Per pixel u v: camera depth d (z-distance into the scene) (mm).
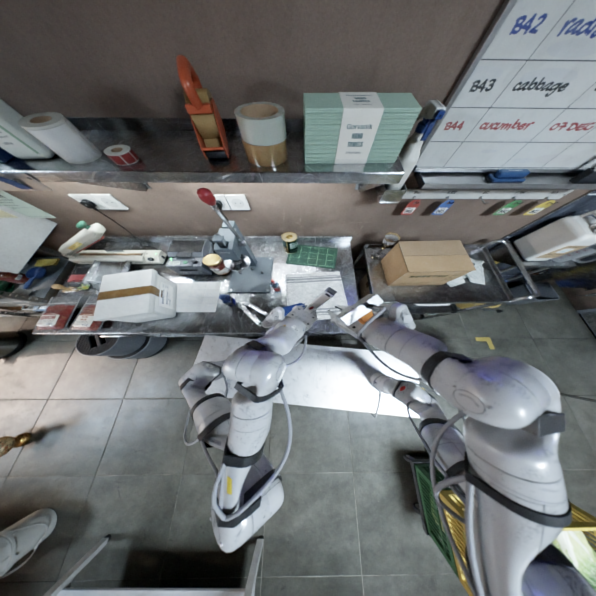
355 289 893
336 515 1148
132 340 1315
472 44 362
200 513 1146
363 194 726
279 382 301
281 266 947
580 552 759
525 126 489
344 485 1208
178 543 1091
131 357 1373
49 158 444
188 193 718
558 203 778
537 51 363
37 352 1552
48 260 1170
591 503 1181
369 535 1112
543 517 157
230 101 445
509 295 907
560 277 1255
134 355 1367
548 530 159
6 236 740
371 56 377
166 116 474
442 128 493
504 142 528
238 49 367
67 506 1155
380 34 350
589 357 1573
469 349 1593
